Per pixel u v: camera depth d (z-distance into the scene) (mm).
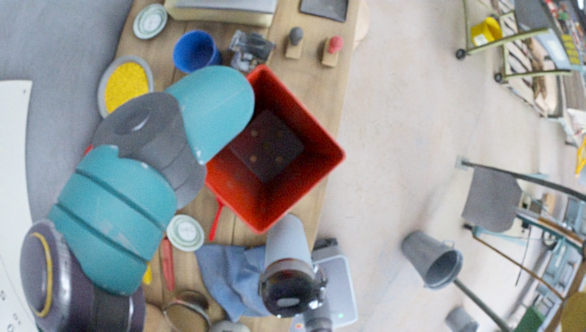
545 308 1789
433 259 1135
